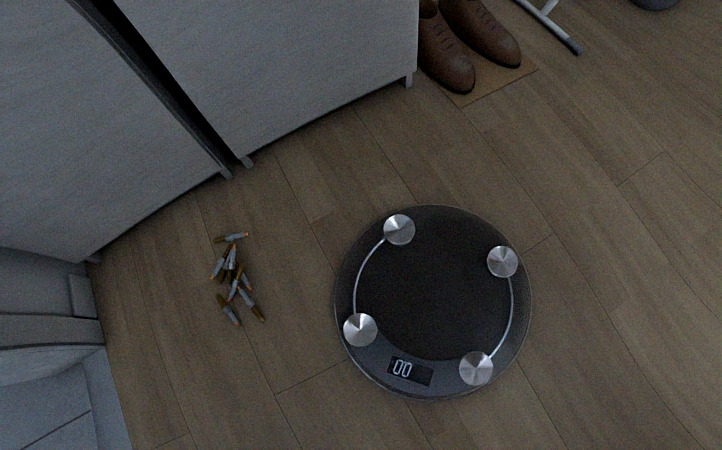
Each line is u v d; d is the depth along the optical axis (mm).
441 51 657
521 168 621
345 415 505
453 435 479
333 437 494
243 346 556
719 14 723
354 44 509
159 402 529
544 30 748
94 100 346
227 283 597
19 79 289
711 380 456
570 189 598
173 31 337
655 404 453
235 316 575
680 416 444
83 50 295
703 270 516
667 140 614
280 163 671
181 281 606
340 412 507
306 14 417
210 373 543
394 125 677
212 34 370
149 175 511
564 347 505
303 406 515
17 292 463
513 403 485
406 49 574
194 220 648
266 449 493
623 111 648
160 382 542
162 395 534
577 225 573
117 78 342
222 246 623
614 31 736
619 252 547
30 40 270
